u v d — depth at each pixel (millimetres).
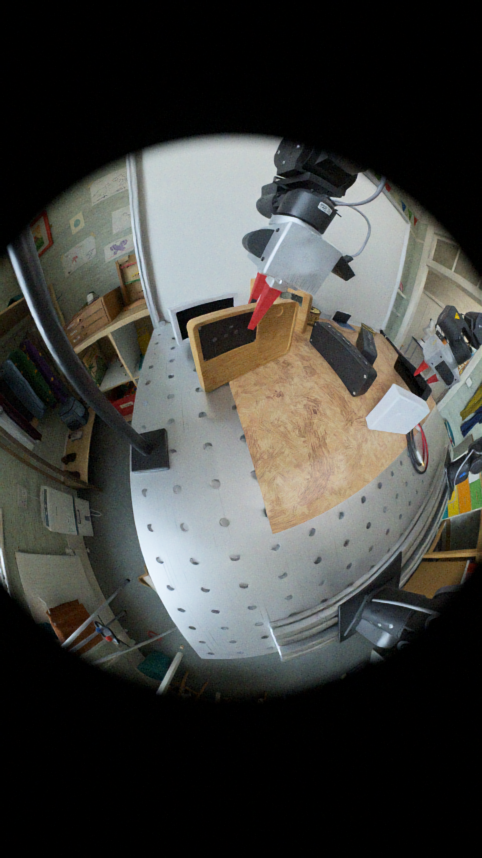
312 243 52
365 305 421
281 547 146
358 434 219
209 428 235
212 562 138
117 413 132
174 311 269
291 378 282
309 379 282
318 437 221
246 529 163
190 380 285
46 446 527
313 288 99
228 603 97
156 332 405
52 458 576
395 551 73
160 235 152
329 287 376
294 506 174
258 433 228
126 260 346
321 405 251
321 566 119
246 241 80
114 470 913
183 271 294
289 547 145
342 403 253
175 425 239
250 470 203
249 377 283
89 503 723
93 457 952
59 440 717
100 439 1041
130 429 155
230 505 180
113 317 542
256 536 157
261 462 207
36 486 290
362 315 479
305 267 79
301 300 295
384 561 73
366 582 59
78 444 802
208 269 308
